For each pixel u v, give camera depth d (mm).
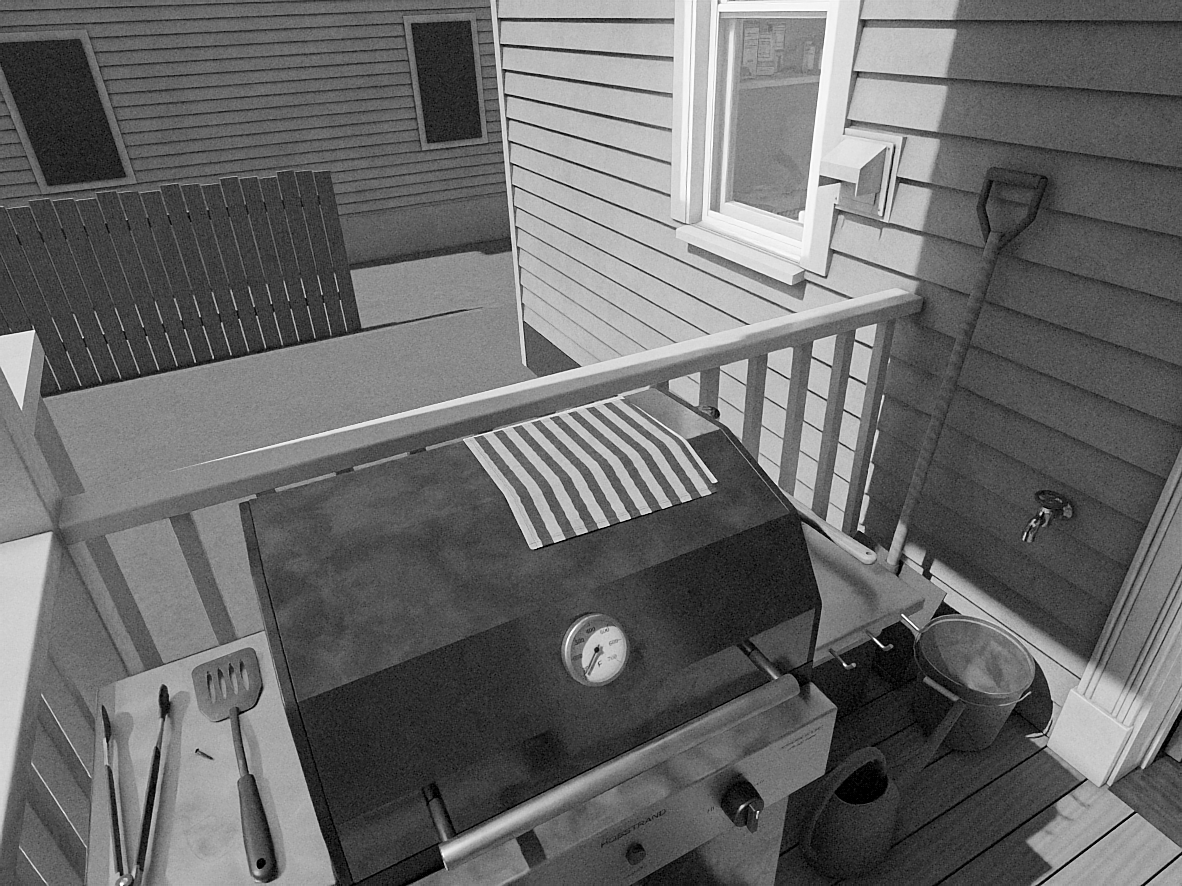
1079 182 1444
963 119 1617
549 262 3802
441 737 703
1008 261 1621
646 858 849
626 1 2617
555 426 987
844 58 1837
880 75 1787
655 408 1023
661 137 2651
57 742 968
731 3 2244
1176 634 1484
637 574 792
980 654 1888
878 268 1944
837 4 1813
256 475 1223
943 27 1613
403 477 895
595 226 3278
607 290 3323
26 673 866
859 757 1466
